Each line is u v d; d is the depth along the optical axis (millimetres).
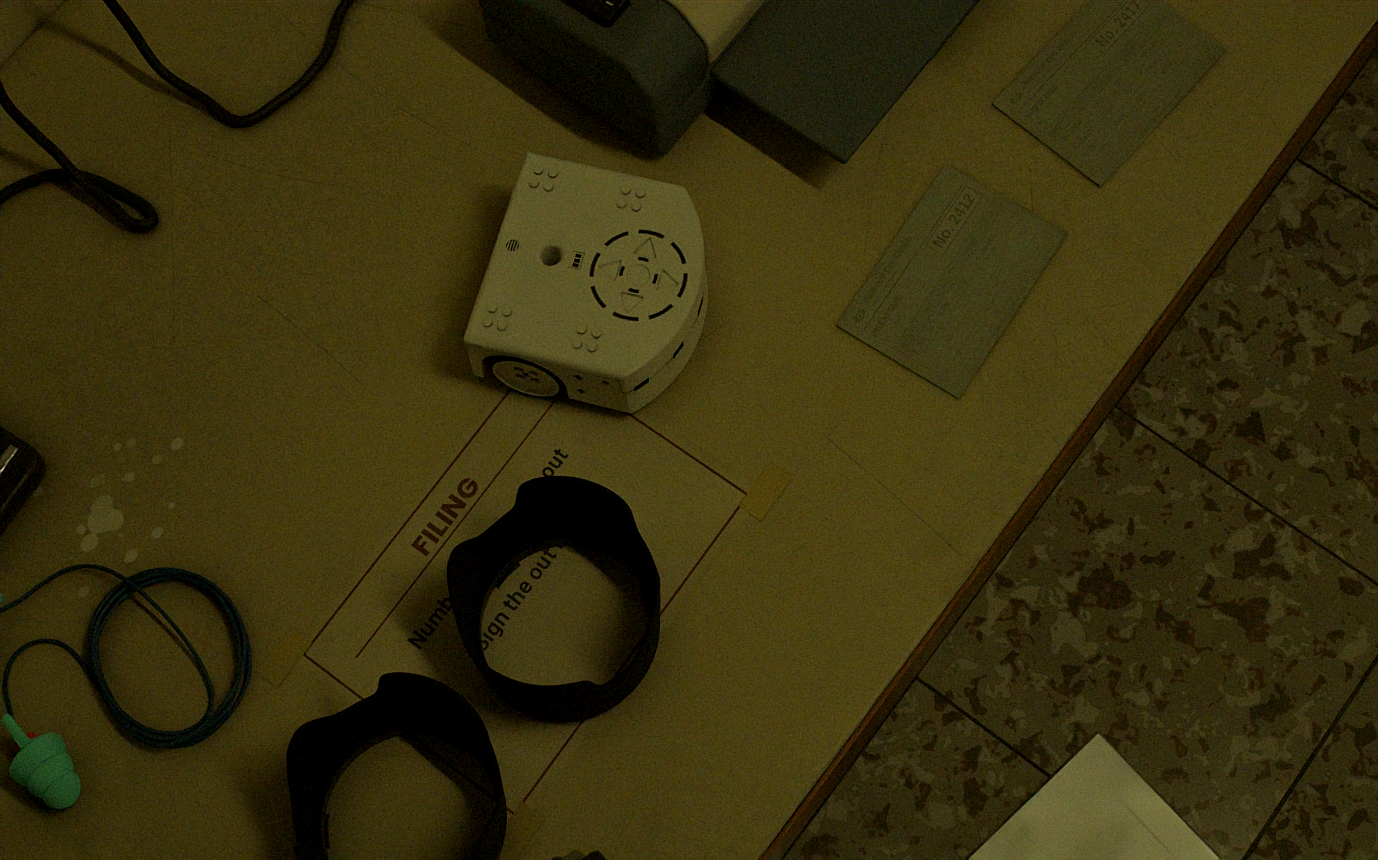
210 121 1282
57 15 1318
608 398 1172
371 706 1097
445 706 1090
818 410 1187
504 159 1260
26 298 1244
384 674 1074
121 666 1155
